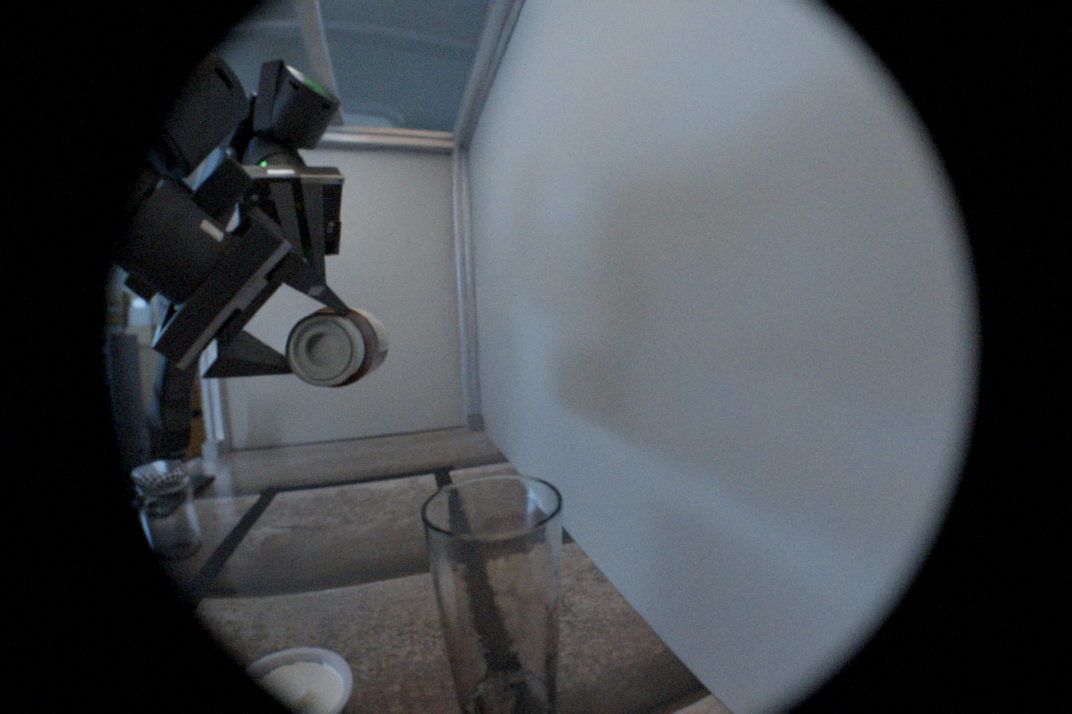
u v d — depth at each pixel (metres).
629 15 0.281
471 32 1.063
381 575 0.392
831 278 0.158
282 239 0.217
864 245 0.143
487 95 0.764
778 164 0.178
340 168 0.931
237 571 0.379
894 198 0.129
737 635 0.213
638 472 0.316
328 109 0.373
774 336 0.189
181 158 0.185
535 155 0.510
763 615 0.195
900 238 0.129
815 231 0.163
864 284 0.144
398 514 0.538
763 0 0.167
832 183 0.153
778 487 0.189
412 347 1.003
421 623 0.320
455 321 1.039
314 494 0.607
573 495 0.452
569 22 0.383
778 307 0.186
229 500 0.569
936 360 0.119
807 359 0.172
